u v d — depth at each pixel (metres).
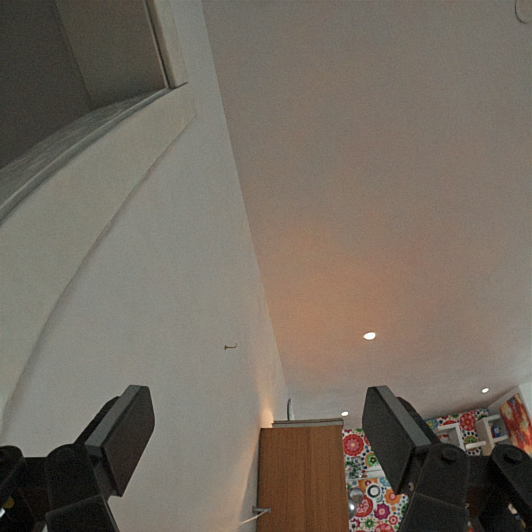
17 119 0.690
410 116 0.720
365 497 2.754
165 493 0.275
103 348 0.225
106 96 0.371
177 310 0.392
